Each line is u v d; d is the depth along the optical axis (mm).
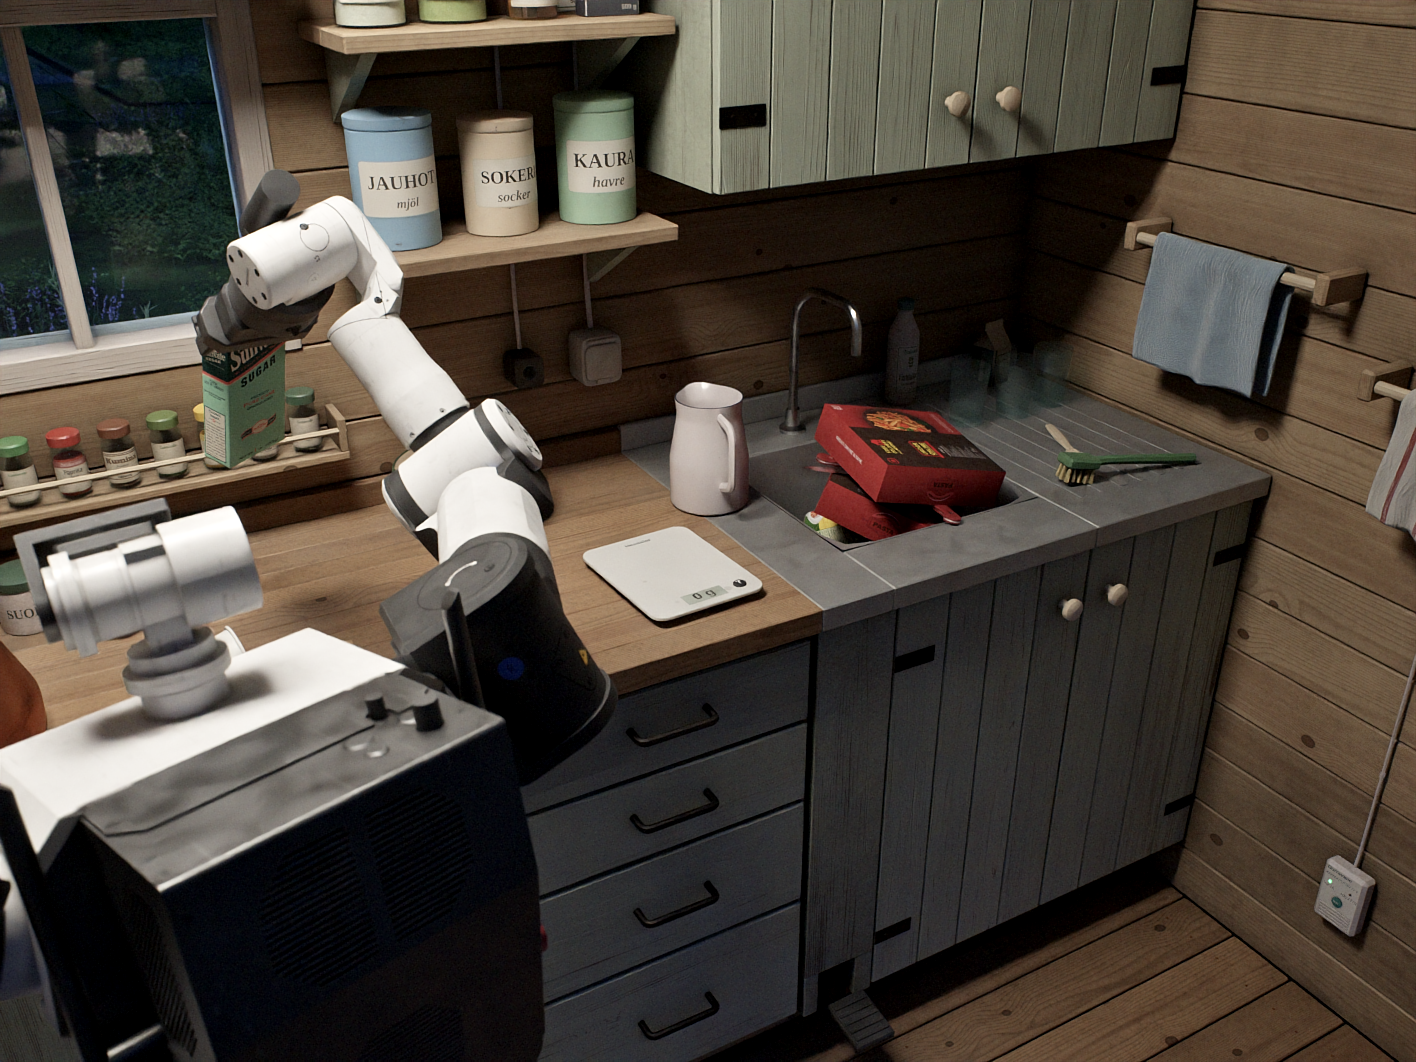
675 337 2131
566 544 1849
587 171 1764
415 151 1631
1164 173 2111
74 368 1691
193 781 697
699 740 1693
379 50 1511
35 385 1676
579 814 1640
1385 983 2092
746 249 2131
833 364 2317
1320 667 2063
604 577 1728
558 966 1730
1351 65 1789
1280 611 2110
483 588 881
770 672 1707
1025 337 2489
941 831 2031
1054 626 1966
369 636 1625
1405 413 1735
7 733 1370
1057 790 2145
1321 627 2044
